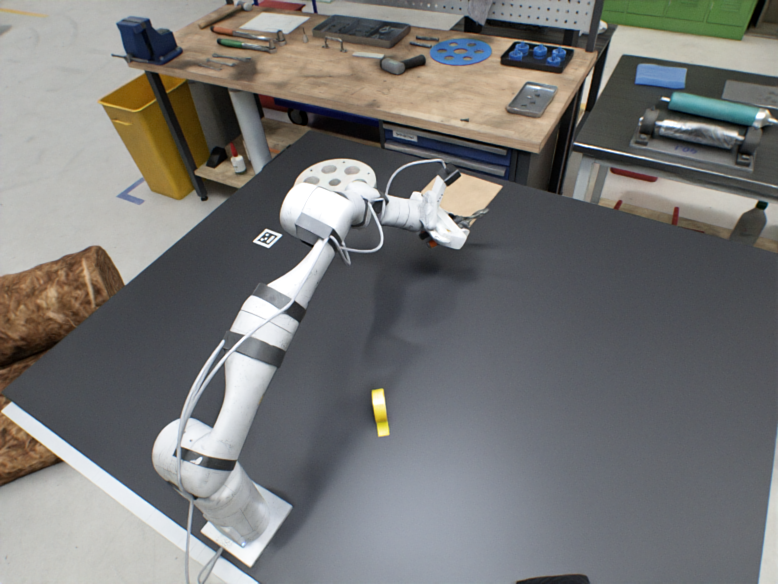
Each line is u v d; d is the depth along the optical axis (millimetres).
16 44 5119
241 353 755
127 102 2864
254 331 714
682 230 1422
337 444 1079
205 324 1330
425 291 1346
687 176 1537
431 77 2016
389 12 4815
